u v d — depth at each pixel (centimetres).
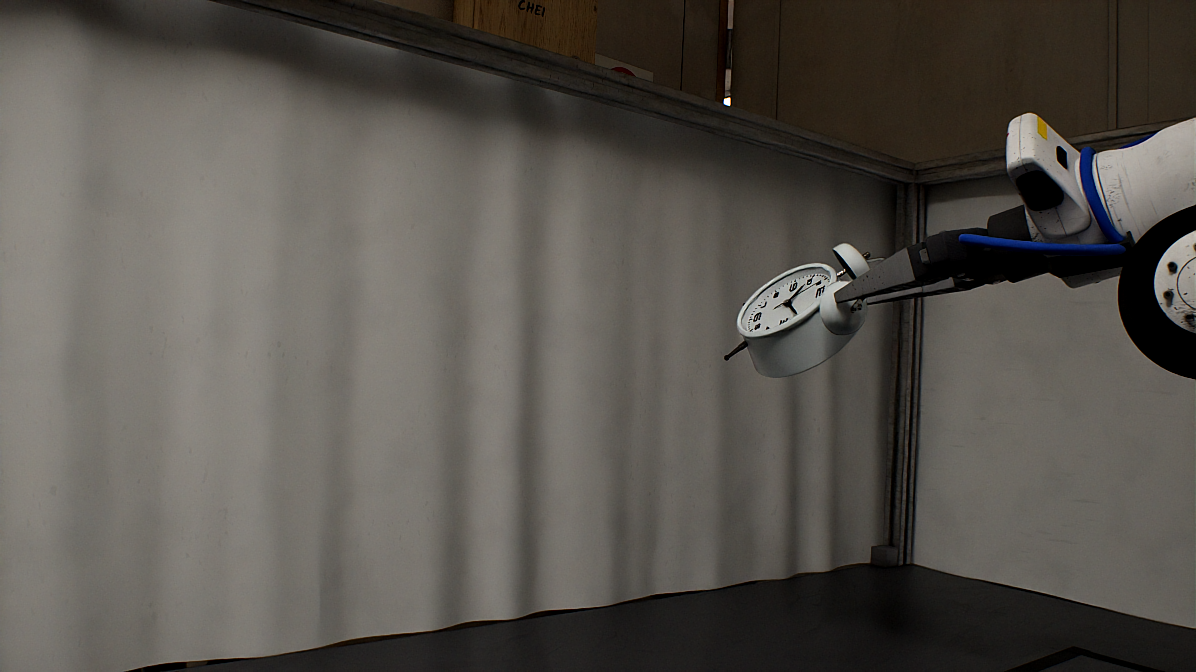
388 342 83.2
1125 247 56.6
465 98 88.0
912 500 127.1
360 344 81.9
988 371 119.8
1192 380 99.0
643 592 102.2
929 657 84.1
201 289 72.8
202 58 72.7
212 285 73.2
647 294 102.2
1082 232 58.4
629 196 100.5
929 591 110.9
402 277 83.8
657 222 103.0
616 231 99.0
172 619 72.1
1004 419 117.7
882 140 154.2
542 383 94.1
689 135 105.5
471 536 89.2
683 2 181.0
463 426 88.4
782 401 114.9
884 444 129.1
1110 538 105.1
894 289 68.0
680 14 180.5
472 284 88.9
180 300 72.2
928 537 125.5
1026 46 132.6
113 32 68.7
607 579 97.8
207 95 72.9
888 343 129.8
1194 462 98.3
